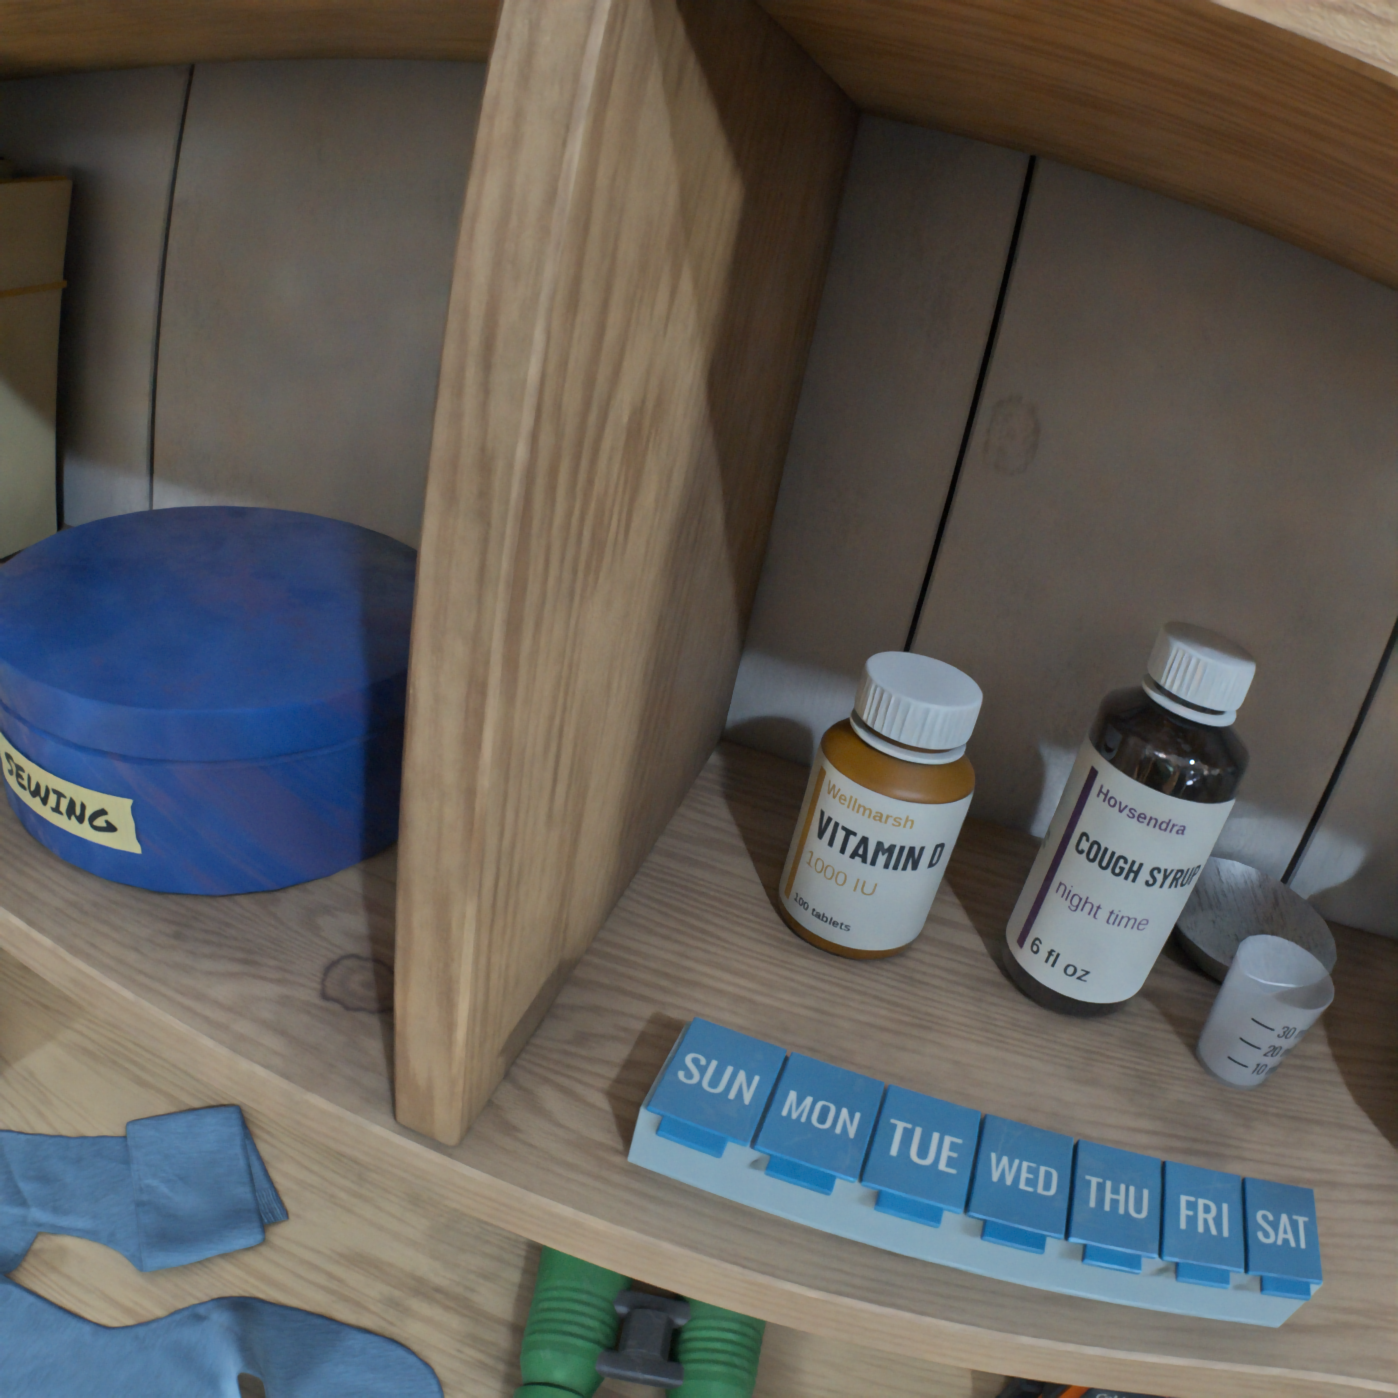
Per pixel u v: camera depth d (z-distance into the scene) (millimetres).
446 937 199
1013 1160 224
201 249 430
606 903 311
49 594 296
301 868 298
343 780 296
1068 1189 216
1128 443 353
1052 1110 272
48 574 309
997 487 373
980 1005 312
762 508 371
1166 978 338
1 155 443
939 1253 216
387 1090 239
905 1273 215
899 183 342
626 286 175
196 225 426
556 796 227
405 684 305
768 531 398
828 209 327
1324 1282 210
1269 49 110
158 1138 528
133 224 435
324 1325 453
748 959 315
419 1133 229
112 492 497
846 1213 220
